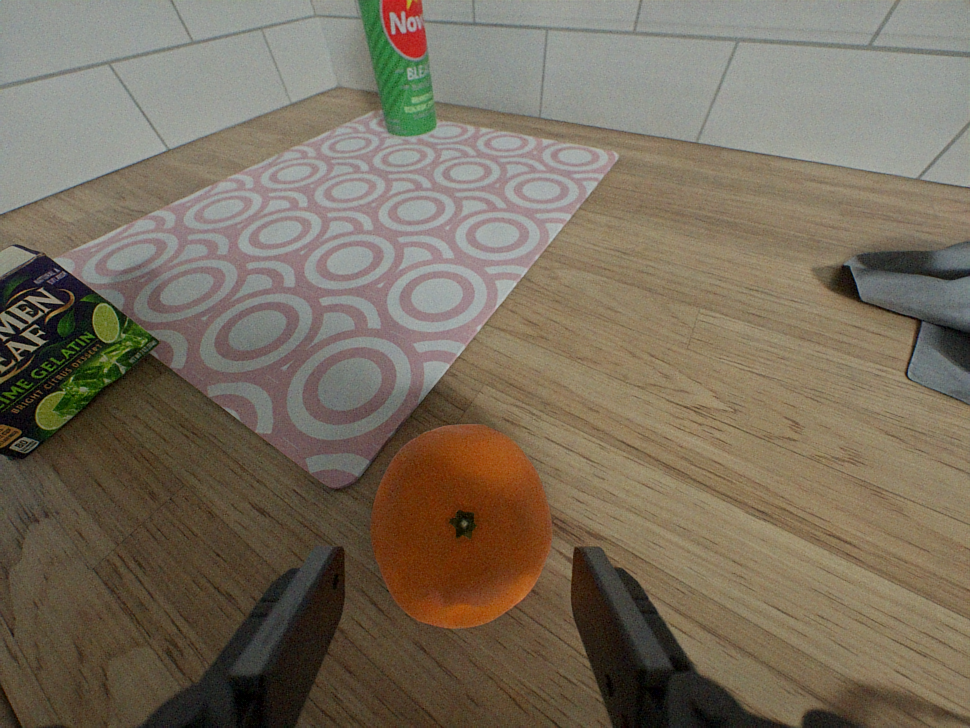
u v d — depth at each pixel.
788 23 0.301
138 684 0.123
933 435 0.169
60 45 0.343
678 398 0.188
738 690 0.116
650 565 0.140
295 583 0.079
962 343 0.201
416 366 0.204
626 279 0.251
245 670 0.059
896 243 0.265
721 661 0.121
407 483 0.117
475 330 0.221
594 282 0.250
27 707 0.120
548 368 0.204
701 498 0.155
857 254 0.256
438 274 0.258
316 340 0.221
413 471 0.119
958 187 0.313
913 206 0.296
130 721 0.117
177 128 0.442
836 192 0.315
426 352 0.211
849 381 0.190
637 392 0.191
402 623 0.131
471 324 0.224
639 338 0.215
